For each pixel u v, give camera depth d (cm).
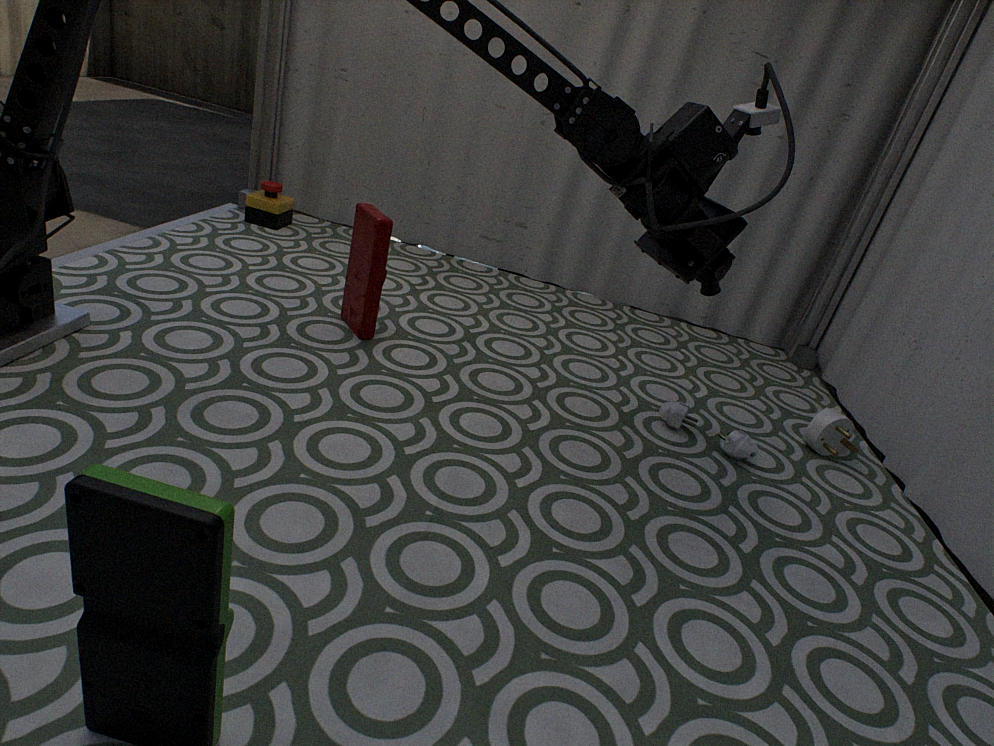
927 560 75.0
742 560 66.2
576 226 131.9
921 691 55.4
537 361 98.7
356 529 56.4
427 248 373.3
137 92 628.6
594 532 64.3
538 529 62.6
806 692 52.2
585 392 93.1
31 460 54.0
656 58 117.2
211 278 96.5
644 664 50.8
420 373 85.7
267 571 49.8
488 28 58.6
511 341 103.3
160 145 460.0
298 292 99.8
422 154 129.6
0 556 44.9
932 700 54.8
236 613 45.7
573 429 82.3
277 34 119.6
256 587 48.2
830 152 119.9
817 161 120.5
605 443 81.1
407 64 122.8
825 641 58.2
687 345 123.1
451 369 89.0
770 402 107.4
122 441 59.0
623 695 47.6
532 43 118.7
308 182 136.3
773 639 56.8
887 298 111.6
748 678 52.1
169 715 34.4
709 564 64.3
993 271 86.3
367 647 45.9
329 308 97.3
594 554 61.3
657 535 66.5
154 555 29.4
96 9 58.0
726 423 95.5
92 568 30.4
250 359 78.0
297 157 134.2
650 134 64.8
